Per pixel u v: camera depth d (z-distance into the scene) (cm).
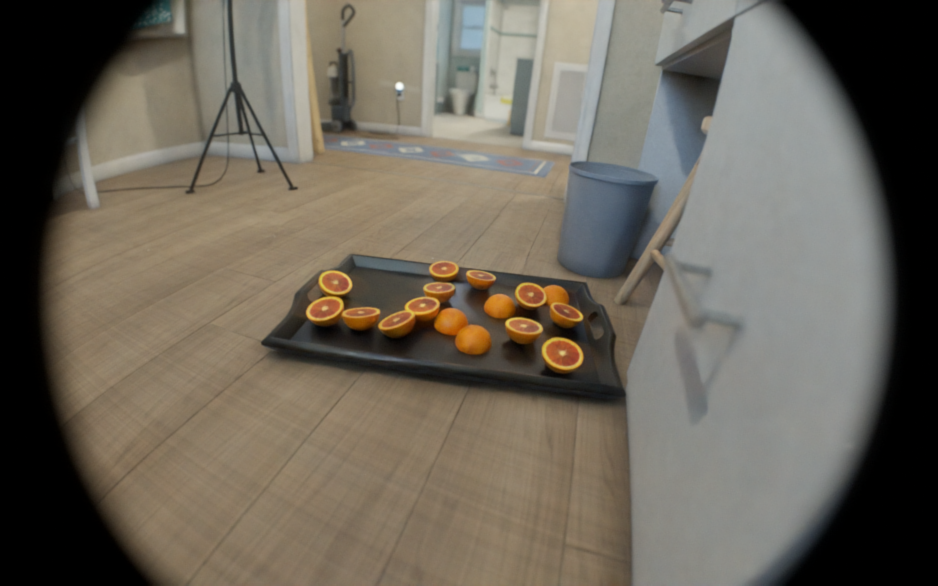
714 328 31.1
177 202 137.2
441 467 48.7
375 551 38.5
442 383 62.7
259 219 124.9
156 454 44.7
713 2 44.7
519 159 274.9
